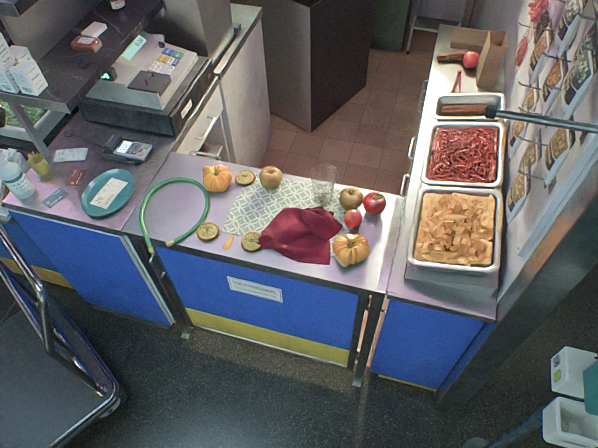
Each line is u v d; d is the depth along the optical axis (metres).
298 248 1.494
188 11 1.909
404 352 1.809
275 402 2.098
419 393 2.102
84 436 2.030
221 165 1.676
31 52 1.610
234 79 2.283
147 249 1.705
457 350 1.666
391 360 1.907
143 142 1.841
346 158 3.004
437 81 2.019
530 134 1.335
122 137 1.863
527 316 1.248
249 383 2.153
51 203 1.663
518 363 2.169
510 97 1.824
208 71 1.979
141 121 1.830
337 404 2.084
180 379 2.173
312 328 1.849
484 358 1.517
